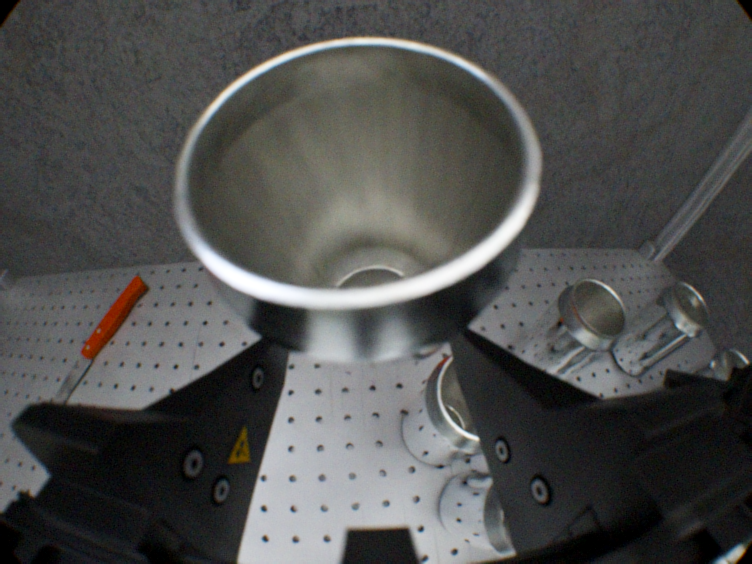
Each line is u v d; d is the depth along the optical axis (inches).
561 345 8.34
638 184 12.33
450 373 8.74
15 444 6.63
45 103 5.92
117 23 5.08
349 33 7.03
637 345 10.16
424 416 6.60
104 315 11.23
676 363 11.47
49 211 9.24
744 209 9.85
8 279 11.05
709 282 12.66
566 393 2.34
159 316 11.60
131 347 10.49
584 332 7.60
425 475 8.77
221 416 2.38
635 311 13.53
